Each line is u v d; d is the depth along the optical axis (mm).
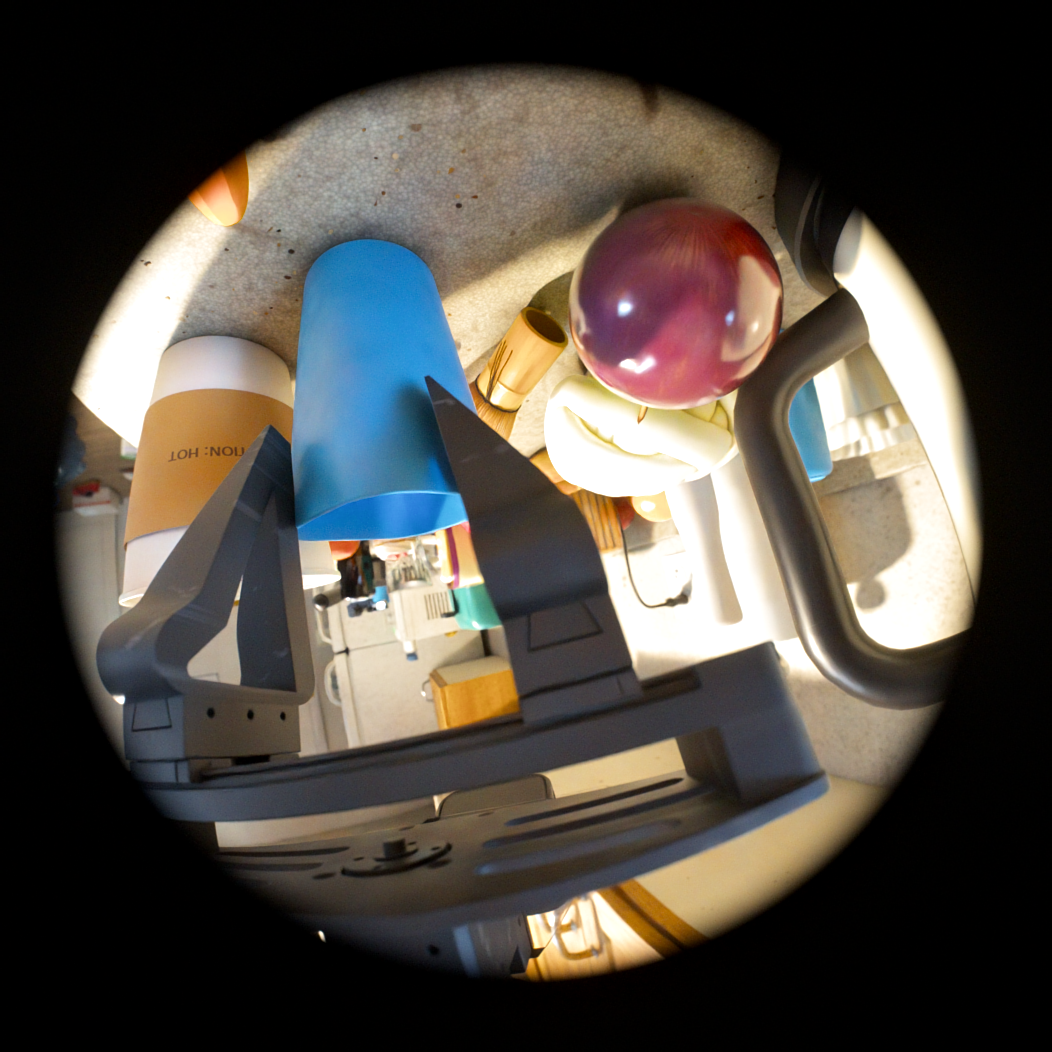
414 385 117
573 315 141
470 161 111
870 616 402
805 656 483
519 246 150
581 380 220
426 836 84
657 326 119
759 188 133
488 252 151
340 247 126
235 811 60
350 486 102
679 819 55
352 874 61
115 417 190
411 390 115
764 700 58
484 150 108
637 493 260
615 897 356
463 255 150
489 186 122
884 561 383
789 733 55
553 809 85
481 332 201
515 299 181
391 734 1828
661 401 142
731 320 114
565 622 66
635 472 225
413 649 1674
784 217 135
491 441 89
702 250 108
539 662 64
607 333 129
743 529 397
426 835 85
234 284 135
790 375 150
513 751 60
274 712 92
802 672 489
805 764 53
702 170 124
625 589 858
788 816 399
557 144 110
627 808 71
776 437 153
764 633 382
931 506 332
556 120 101
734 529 401
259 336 167
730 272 109
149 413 146
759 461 157
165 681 65
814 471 239
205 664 2379
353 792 60
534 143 109
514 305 185
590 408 213
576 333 143
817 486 428
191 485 135
